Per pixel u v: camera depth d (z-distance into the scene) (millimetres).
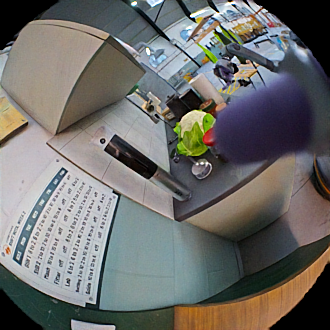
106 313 96
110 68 278
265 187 361
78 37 110
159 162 646
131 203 365
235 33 3081
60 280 103
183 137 497
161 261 293
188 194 432
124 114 715
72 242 176
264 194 389
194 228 519
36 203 159
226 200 400
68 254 153
